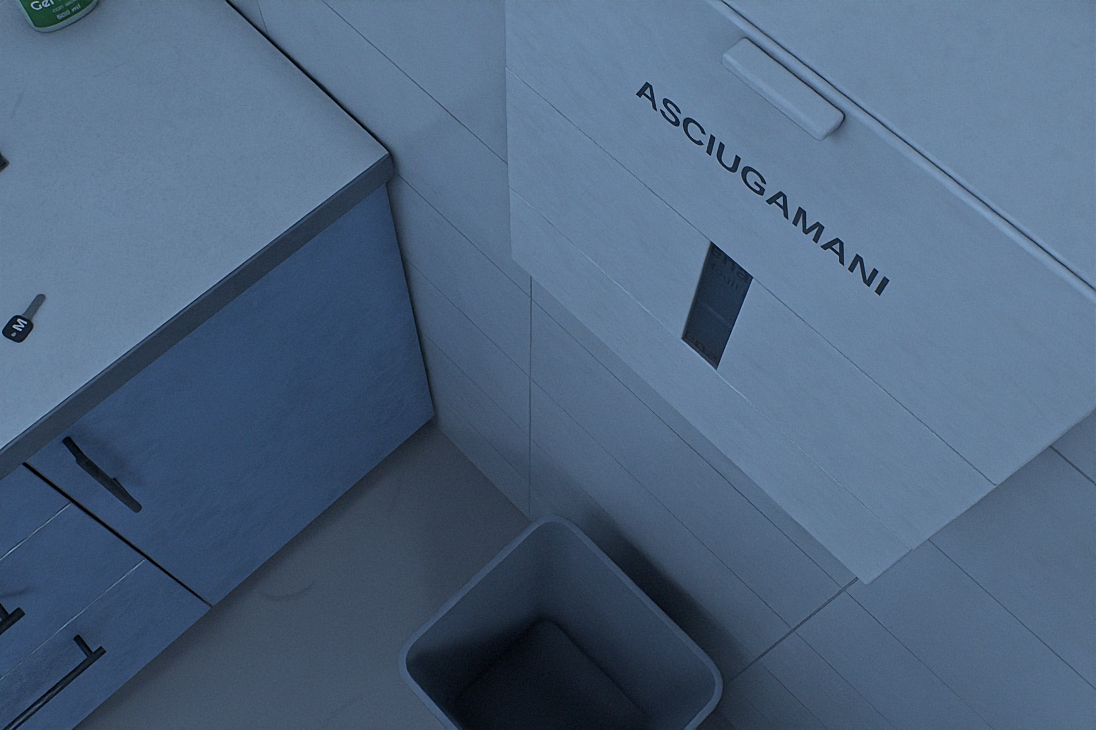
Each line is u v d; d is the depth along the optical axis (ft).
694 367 1.863
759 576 3.668
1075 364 1.126
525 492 5.545
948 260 1.170
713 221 1.489
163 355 3.512
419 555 5.849
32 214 3.436
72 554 3.976
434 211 3.684
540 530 4.363
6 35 3.717
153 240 3.406
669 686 4.752
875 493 1.666
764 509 3.227
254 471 4.640
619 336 2.026
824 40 1.163
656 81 1.365
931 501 1.550
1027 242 1.069
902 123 1.122
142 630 4.940
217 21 3.757
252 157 3.537
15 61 3.674
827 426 1.638
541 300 3.475
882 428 1.517
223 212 3.452
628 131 1.500
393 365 4.946
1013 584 2.401
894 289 1.279
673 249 1.633
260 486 4.794
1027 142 1.116
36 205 3.449
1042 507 2.114
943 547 2.535
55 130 3.564
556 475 4.832
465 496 5.986
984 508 2.281
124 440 3.696
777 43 1.166
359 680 5.583
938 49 1.162
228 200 3.470
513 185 1.928
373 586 5.778
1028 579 2.338
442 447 6.096
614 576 4.263
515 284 3.560
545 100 1.627
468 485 6.011
